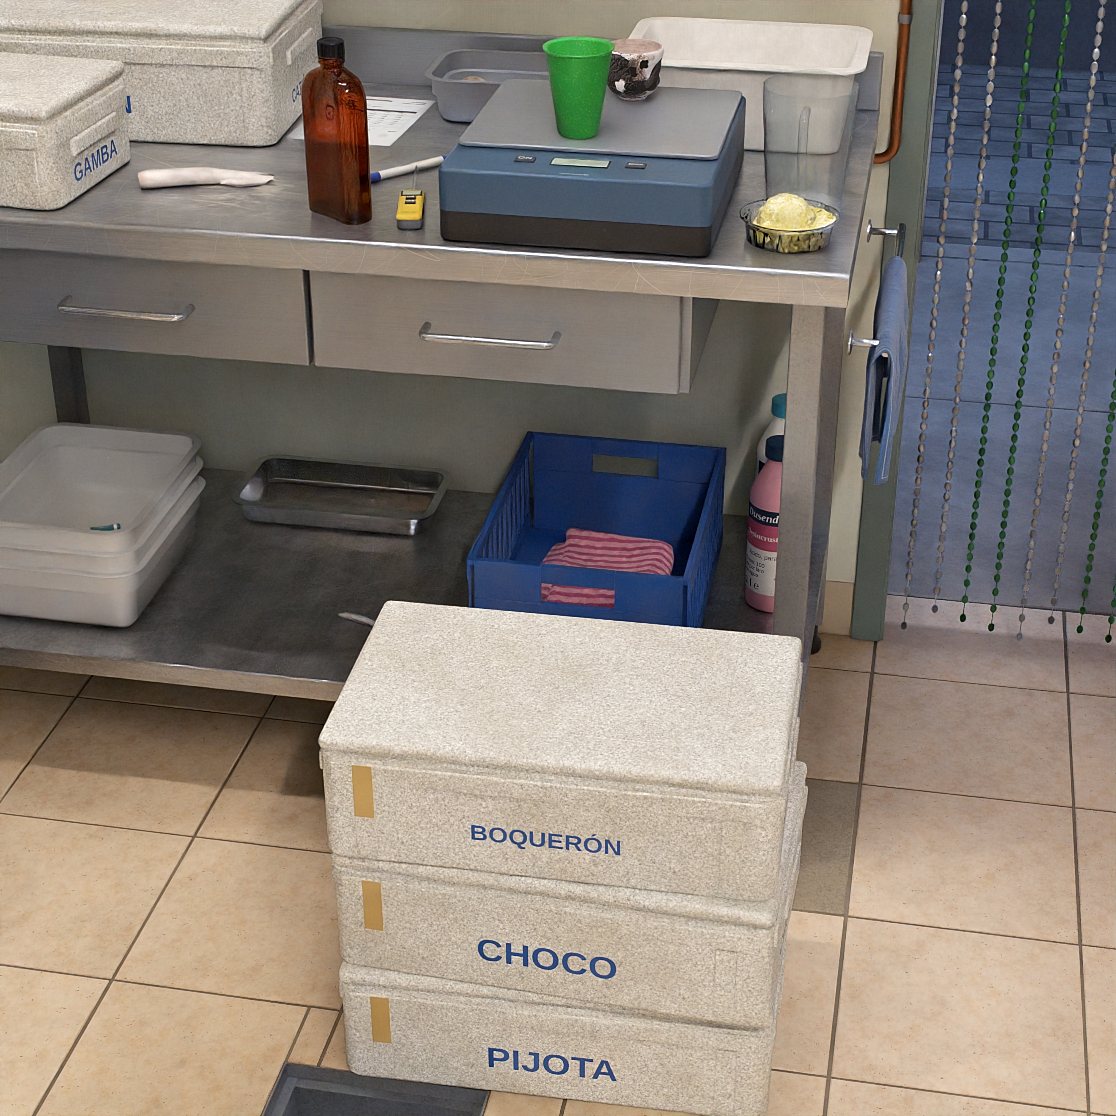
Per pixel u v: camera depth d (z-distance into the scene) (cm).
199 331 248.1
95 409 330.1
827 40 272.7
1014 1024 244.7
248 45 258.6
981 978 251.9
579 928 219.8
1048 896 265.9
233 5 267.0
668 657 228.1
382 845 220.1
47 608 283.2
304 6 275.5
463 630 233.3
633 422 312.1
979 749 295.5
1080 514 359.3
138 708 305.6
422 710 218.8
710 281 228.7
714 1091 228.9
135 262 245.2
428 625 234.5
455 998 228.7
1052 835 277.5
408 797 216.2
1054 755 294.1
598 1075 230.8
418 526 305.8
